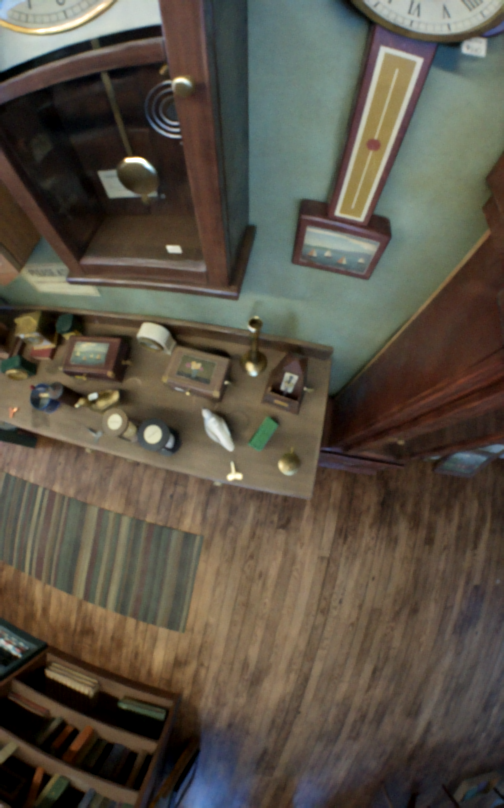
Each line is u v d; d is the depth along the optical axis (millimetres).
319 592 1453
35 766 541
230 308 772
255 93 245
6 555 1498
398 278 512
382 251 406
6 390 912
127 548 1528
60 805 419
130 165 311
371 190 314
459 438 765
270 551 1521
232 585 1477
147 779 628
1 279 550
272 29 162
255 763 1130
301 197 397
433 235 387
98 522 1565
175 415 876
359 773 1056
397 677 1275
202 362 824
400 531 1522
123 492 1613
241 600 1453
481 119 186
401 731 1145
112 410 748
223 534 1550
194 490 1612
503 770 846
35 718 819
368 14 108
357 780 1034
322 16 138
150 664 1346
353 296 608
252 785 1065
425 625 1359
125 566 1501
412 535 1512
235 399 884
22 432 1711
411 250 435
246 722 1233
